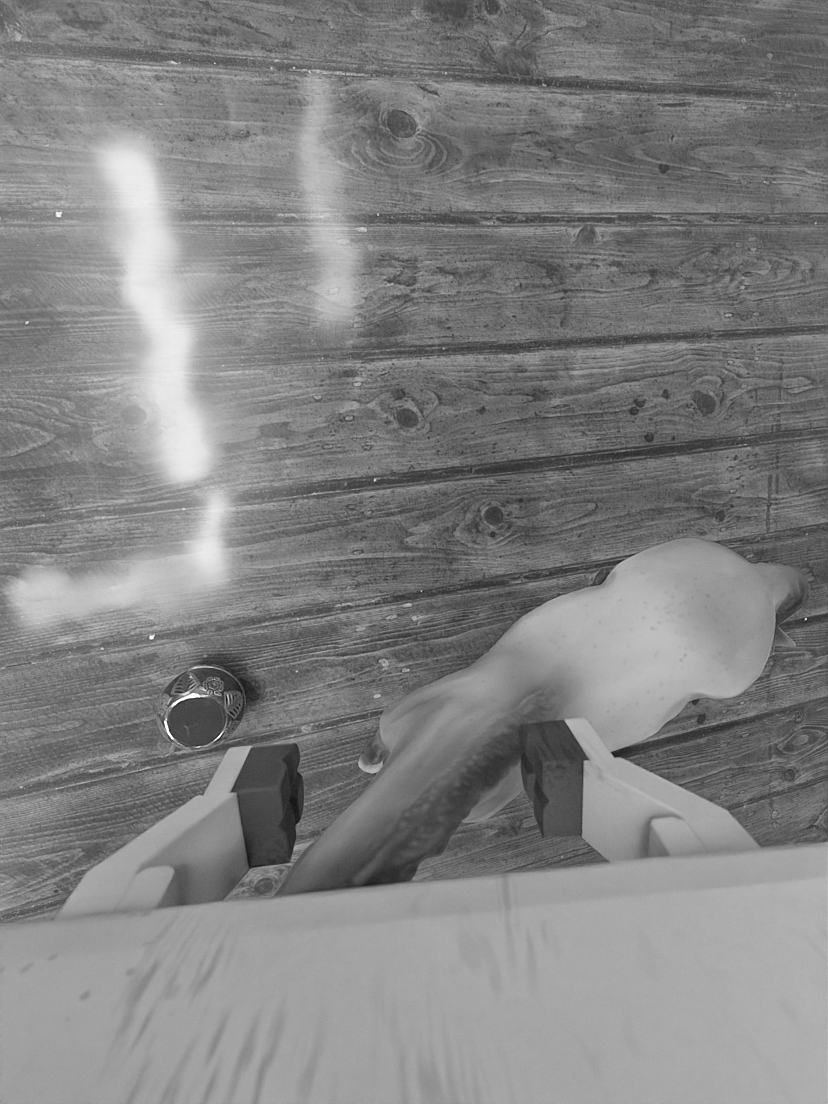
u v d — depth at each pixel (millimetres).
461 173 393
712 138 438
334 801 445
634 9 406
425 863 476
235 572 396
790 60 444
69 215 337
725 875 59
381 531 419
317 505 404
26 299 338
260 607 405
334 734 436
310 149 365
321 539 408
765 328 478
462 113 386
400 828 93
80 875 402
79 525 366
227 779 95
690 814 78
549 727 106
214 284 363
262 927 56
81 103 330
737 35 429
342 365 392
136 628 385
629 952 51
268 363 380
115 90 333
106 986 51
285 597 408
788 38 441
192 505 382
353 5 359
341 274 383
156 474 373
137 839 80
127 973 52
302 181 367
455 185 393
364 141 373
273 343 378
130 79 334
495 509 440
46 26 320
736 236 457
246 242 364
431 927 55
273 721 421
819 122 460
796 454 509
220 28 342
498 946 52
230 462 384
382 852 90
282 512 398
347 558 416
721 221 451
